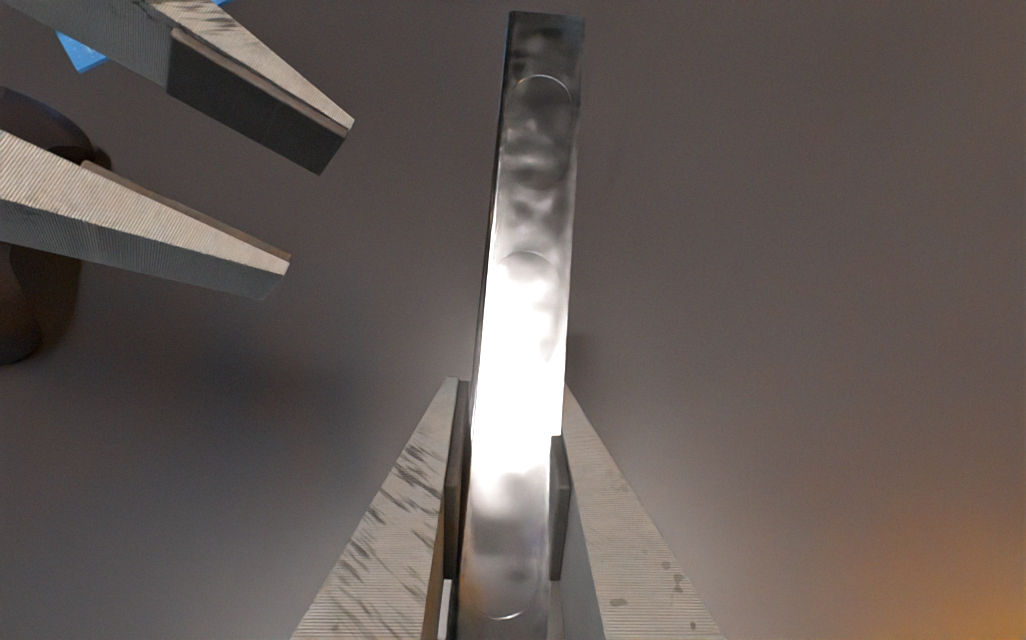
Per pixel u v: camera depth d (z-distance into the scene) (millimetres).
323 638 53
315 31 404
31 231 84
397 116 357
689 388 259
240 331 290
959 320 266
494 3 404
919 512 228
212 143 357
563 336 97
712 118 337
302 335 286
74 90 391
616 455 247
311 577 232
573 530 77
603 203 313
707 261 290
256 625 225
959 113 326
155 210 84
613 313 280
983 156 310
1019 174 303
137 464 260
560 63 109
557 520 83
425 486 76
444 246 306
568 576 80
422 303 290
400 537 67
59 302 307
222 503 249
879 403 250
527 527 90
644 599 60
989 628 208
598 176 322
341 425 262
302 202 328
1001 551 219
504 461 92
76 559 242
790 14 377
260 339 287
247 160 348
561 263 100
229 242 90
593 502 75
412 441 86
